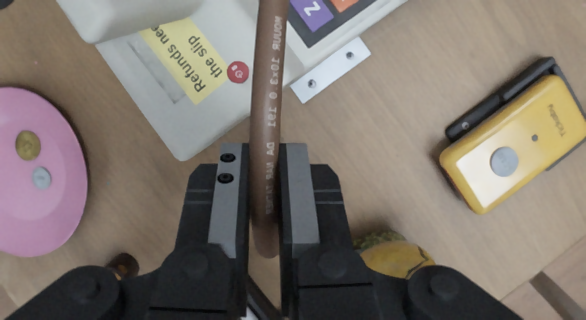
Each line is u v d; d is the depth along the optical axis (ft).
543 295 2.253
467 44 1.253
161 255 1.404
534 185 1.297
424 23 1.253
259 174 0.362
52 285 0.242
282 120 1.319
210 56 0.978
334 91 1.298
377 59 1.277
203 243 0.300
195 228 0.311
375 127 1.305
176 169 1.360
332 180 0.360
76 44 1.326
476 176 1.174
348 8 1.071
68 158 1.349
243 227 0.295
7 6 1.321
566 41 1.228
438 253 1.346
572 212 1.300
